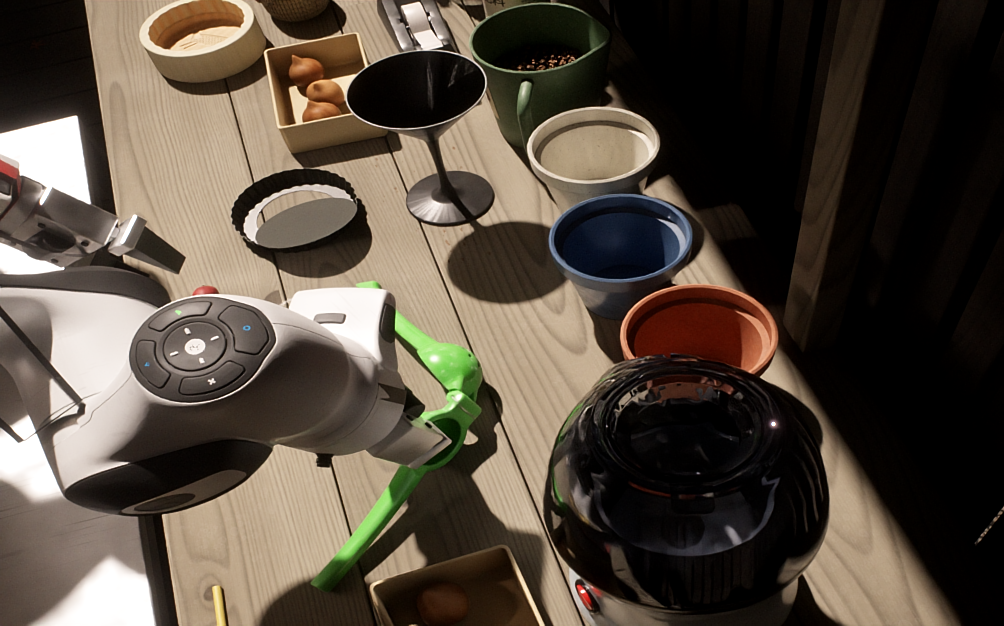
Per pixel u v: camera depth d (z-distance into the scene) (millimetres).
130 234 902
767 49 926
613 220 922
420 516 841
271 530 848
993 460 805
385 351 687
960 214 717
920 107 715
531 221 1021
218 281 1019
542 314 950
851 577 771
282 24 1259
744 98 1024
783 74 912
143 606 972
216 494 629
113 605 976
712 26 1046
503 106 1026
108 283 631
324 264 1017
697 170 1037
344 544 833
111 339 610
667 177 1036
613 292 861
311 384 578
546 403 892
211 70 1193
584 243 930
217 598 811
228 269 1027
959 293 775
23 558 1016
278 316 568
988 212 685
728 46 1014
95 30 1295
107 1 1330
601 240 938
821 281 792
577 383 901
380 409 664
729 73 1039
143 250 915
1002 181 656
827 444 839
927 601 754
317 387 585
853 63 608
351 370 628
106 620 967
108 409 571
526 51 1055
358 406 642
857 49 597
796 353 895
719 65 1058
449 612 757
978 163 672
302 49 1169
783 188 1014
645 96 1110
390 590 781
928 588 760
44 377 603
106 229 906
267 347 550
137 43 1269
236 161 1121
